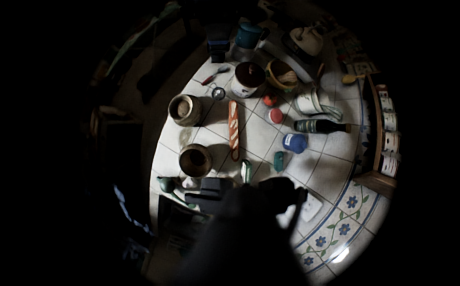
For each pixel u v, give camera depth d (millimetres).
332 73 286
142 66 703
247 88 260
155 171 336
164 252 298
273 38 234
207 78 302
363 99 105
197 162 348
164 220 424
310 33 109
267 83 353
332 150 249
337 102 261
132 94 796
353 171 136
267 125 398
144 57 639
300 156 405
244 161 375
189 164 332
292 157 468
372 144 78
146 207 1180
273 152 426
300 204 64
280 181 116
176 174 359
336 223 105
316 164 302
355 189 105
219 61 295
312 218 189
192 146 273
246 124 380
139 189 1102
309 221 189
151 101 955
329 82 318
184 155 315
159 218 371
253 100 368
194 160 344
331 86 303
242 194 71
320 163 284
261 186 161
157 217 368
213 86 328
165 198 362
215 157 380
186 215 589
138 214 1137
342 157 197
